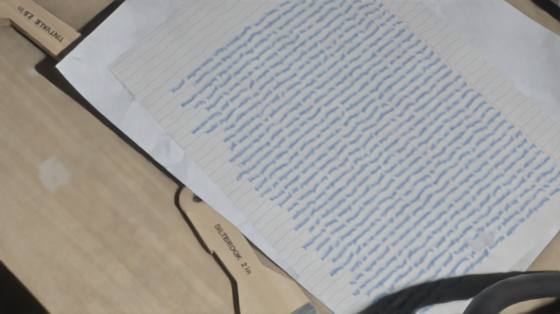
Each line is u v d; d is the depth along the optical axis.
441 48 1.023
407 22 1.031
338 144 0.987
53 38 1.016
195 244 0.967
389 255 0.959
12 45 1.029
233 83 1.001
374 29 1.028
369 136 0.990
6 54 1.027
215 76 1.002
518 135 0.993
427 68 1.015
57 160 0.993
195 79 1.001
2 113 1.008
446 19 1.033
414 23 1.031
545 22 1.032
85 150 0.996
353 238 0.964
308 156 0.984
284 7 1.029
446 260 0.955
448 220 0.964
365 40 1.024
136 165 0.991
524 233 0.959
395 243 0.961
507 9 1.035
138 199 0.981
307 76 1.008
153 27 1.018
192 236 0.970
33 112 1.008
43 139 1.000
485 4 1.037
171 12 1.023
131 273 0.960
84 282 0.957
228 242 0.959
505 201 0.970
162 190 0.983
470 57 1.020
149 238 0.969
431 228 0.962
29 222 0.975
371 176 0.977
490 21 1.032
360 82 1.009
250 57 1.007
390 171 0.978
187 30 1.014
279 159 0.984
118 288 0.955
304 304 0.941
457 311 0.942
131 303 0.951
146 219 0.975
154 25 1.018
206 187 0.975
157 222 0.974
